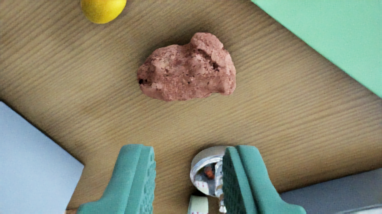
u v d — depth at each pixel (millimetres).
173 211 407
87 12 212
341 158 319
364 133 295
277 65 254
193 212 342
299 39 239
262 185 84
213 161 312
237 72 261
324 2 210
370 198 304
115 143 331
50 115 311
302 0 210
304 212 75
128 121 308
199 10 229
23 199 278
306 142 308
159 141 324
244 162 95
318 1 210
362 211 354
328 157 319
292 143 311
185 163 344
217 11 229
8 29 253
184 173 355
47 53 264
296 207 76
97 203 76
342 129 294
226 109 289
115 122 311
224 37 242
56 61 269
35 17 244
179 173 356
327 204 322
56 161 322
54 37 254
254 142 314
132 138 324
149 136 320
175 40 247
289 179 347
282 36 238
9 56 270
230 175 95
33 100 300
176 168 350
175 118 301
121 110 300
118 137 324
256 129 302
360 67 239
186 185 369
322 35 225
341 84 262
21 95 297
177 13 232
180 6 229
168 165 348
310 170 334
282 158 326
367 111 278
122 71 270
